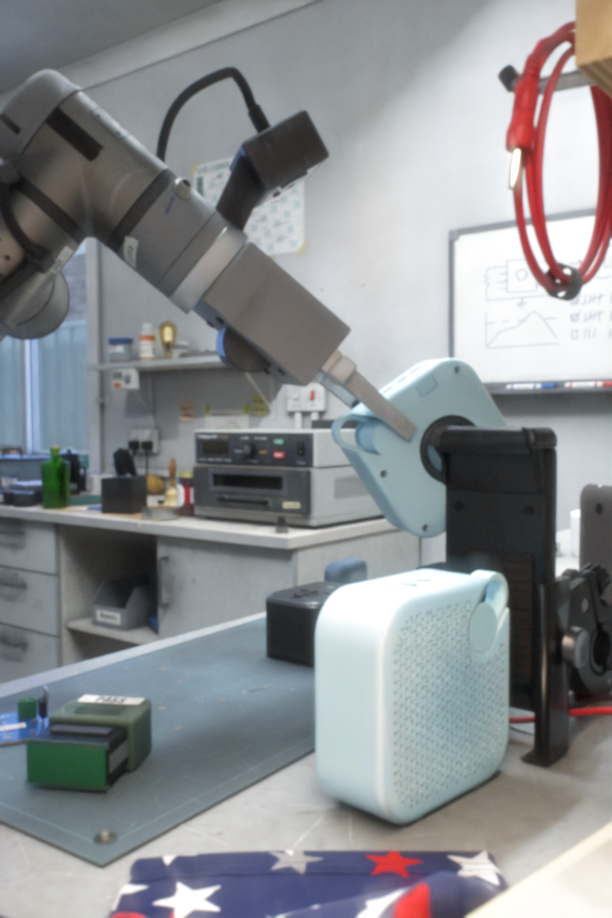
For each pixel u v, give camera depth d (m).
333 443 2.190
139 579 2.771
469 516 0.475
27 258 0.494
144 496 2.584
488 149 2.359
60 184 0.497
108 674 0.593
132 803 0.393
